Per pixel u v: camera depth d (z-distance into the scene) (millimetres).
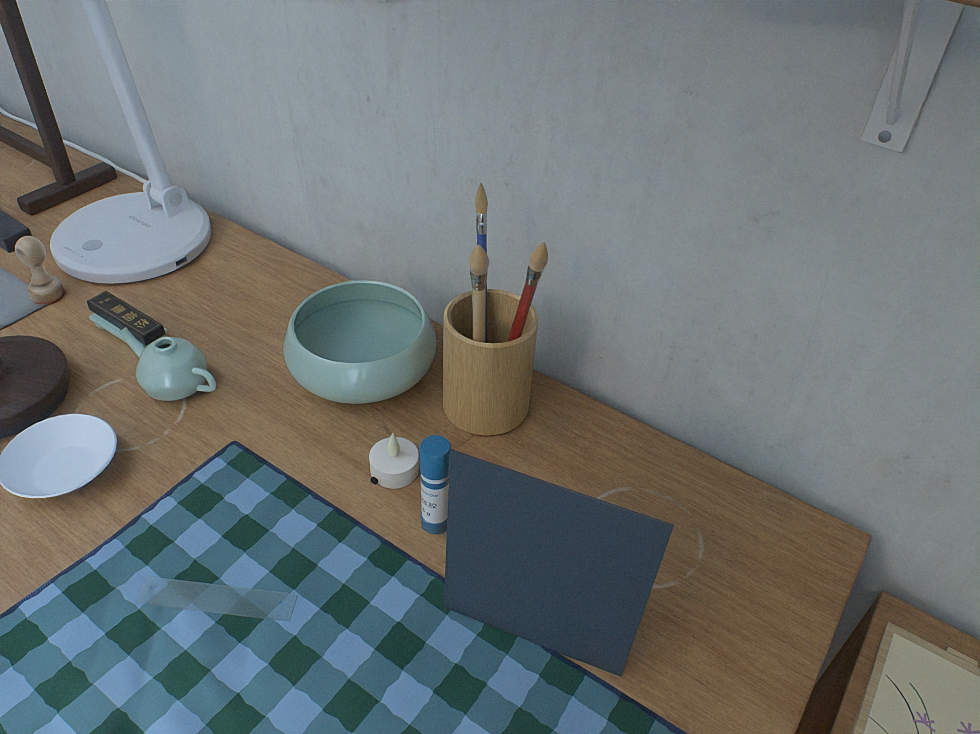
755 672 484
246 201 847
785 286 525
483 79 578
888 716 510
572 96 542
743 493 592
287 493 571
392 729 448
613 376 665
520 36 541
